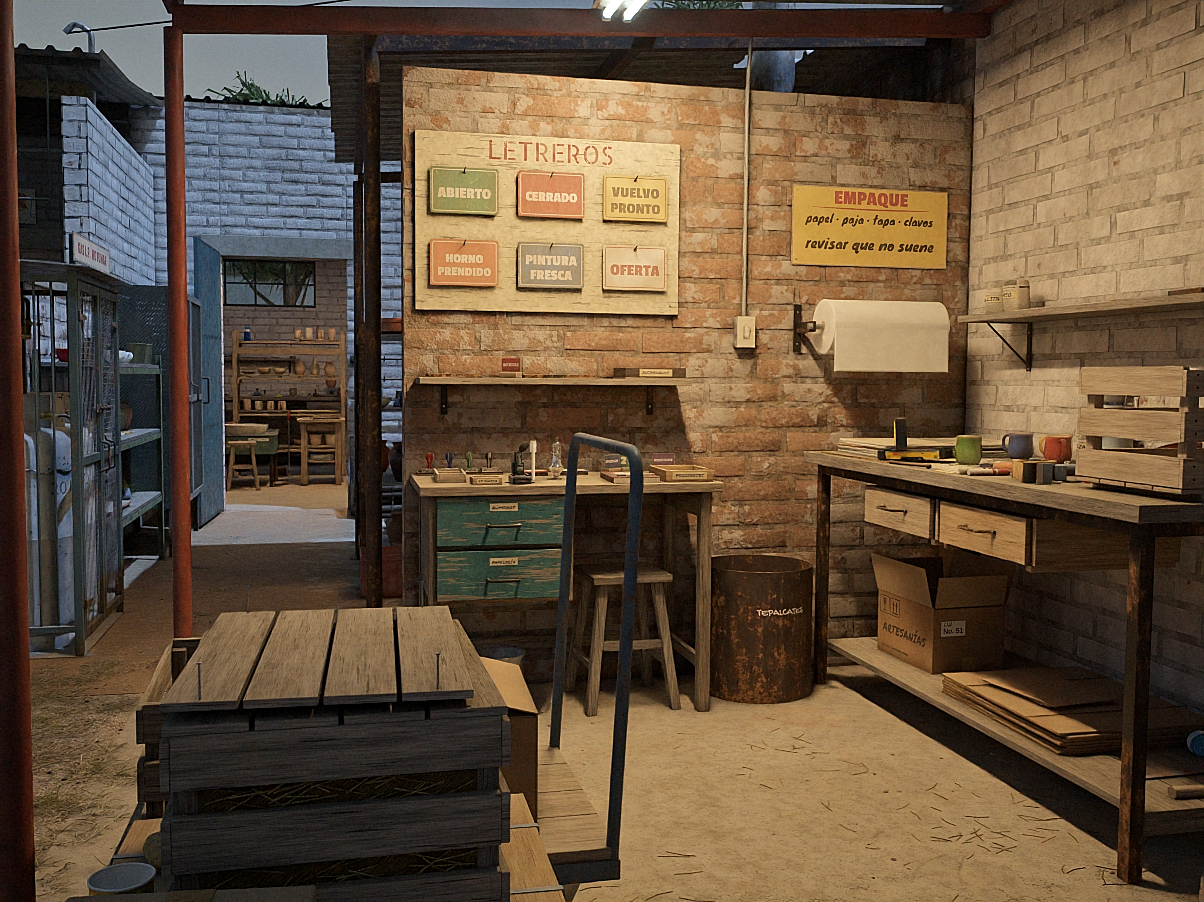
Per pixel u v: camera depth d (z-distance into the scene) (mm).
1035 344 4021
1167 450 2871
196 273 8089
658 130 4123
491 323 4031
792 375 4303
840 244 4307
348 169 9333
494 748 1359
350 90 5164
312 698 1304
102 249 4989
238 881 1315
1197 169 3258
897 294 4380
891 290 4373
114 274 7413
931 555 4486
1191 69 3285
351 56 4606
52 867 2567
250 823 1295
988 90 4305
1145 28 3465
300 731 1302
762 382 4280
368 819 1328
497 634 4111
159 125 8982
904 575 3809
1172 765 2839
